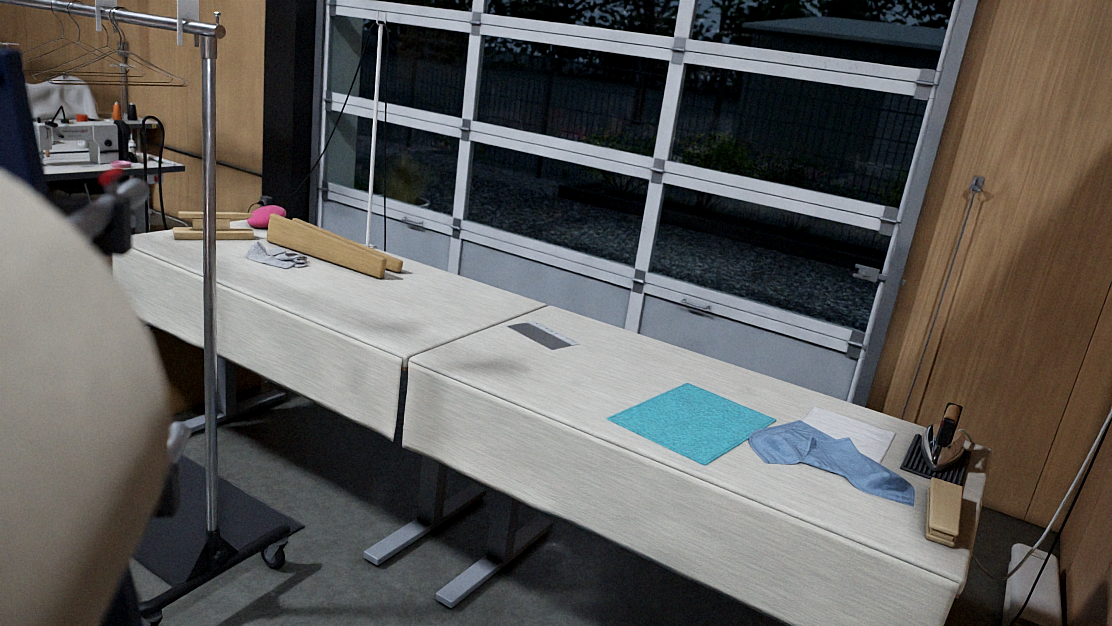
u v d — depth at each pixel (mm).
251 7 5635
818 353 3944
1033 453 3557
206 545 2332
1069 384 3426
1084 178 3245
